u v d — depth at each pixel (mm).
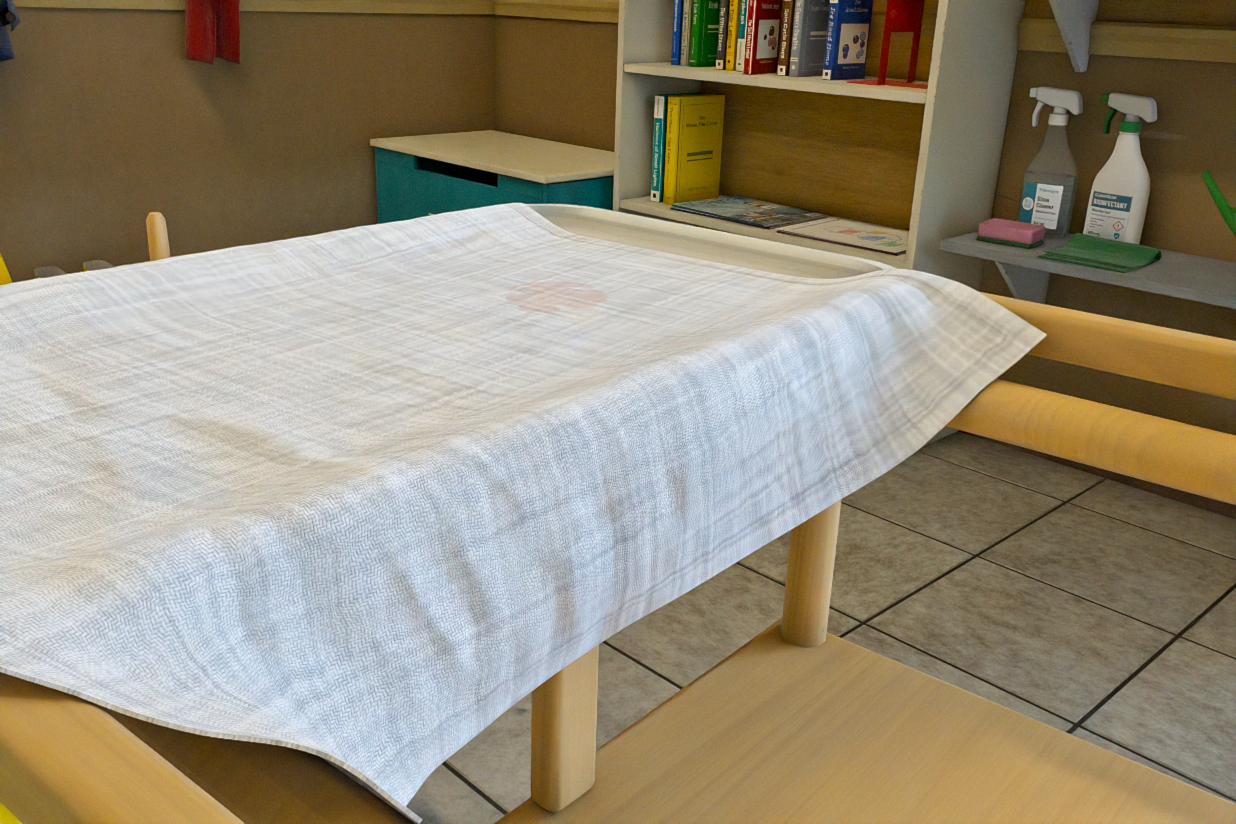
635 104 2566
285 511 263
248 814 215
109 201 2602
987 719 495
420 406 363
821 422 431
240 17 2693
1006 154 2204
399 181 2956
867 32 2259
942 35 1952
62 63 2456
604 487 338
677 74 2403
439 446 302
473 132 3189
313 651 272
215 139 2732
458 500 296
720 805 437
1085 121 2083
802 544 526
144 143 2620
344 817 208
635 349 424
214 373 386
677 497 366
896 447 451
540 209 636
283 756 224
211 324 439
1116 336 448
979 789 451
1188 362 434
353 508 274
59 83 2462
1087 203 2114
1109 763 470
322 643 274
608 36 2892
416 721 296
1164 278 1824
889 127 2362
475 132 3190
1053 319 463
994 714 498
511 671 322
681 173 2562
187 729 200
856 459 443
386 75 3004
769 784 449
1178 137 1976
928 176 2045
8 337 407
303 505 266
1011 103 2175
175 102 2643
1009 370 2302
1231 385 426
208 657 243
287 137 2859
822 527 521
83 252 2593
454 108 3181
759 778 452
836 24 2188
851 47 2238
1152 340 440
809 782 451
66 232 2556
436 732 303
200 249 2782
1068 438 431
